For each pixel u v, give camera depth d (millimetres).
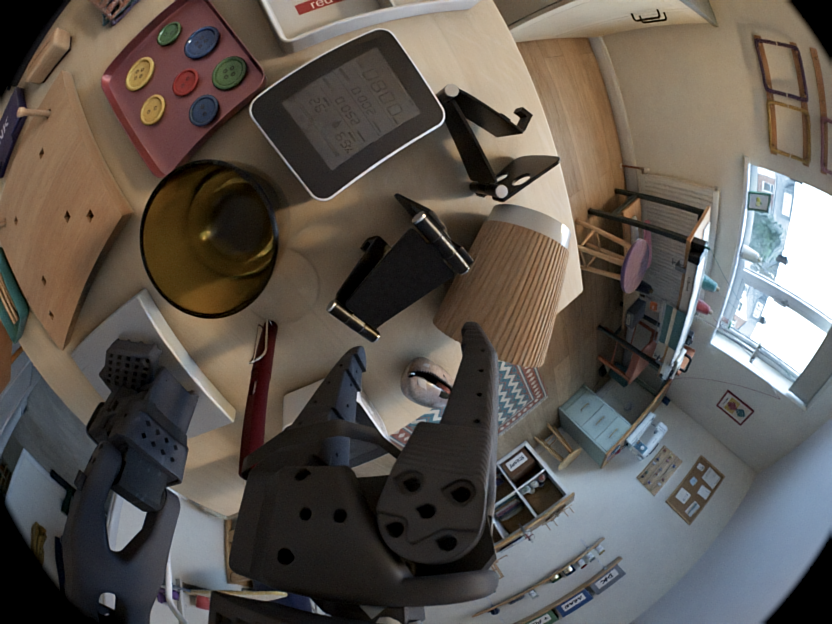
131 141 88
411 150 193
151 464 81
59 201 59
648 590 799
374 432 65
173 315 163
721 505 938
